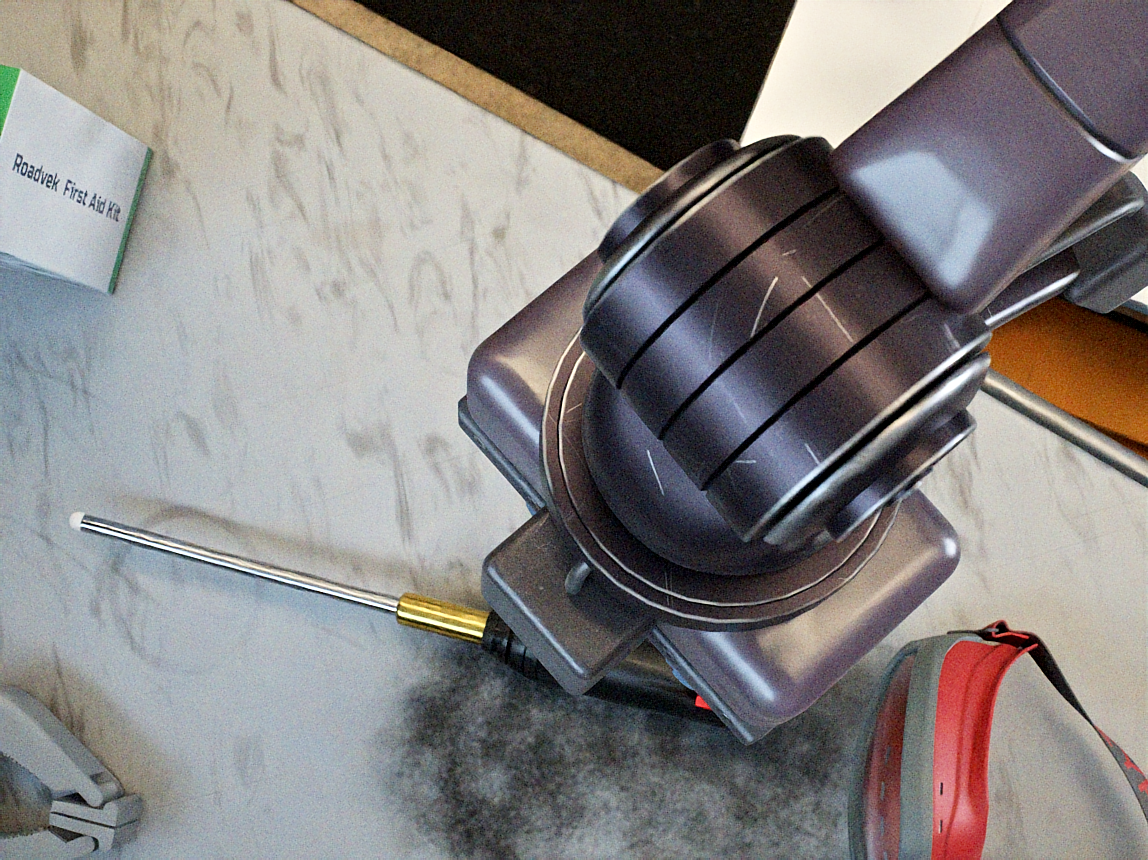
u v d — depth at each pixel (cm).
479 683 71.2
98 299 74.8
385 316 73.0
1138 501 68.2
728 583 35.7
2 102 62.6
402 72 73.7
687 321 27.9
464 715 71.2
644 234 28.3
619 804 70.0
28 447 74.8
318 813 71.7
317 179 73.9
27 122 64.0
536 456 37.8
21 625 74.2
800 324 27.5
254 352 73.6
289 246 73.8
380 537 72.2
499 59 164.3
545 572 37.9
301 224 73.8
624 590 35.7
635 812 69.9
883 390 27.3
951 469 69.3
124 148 72.2
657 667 67.0
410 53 165.9
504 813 70.6
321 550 72.5
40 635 74.0
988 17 84.8
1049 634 68.3
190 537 73.4
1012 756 68.0
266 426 73.3
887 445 27.6
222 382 73.7
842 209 28.3
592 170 72.3
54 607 74.0
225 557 71.1
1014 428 69.1
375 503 72.3
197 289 74.2
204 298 74.1
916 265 28.3
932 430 28.2
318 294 73.5
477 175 72.9
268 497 73.1
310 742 71.9
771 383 27.6
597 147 162.7
